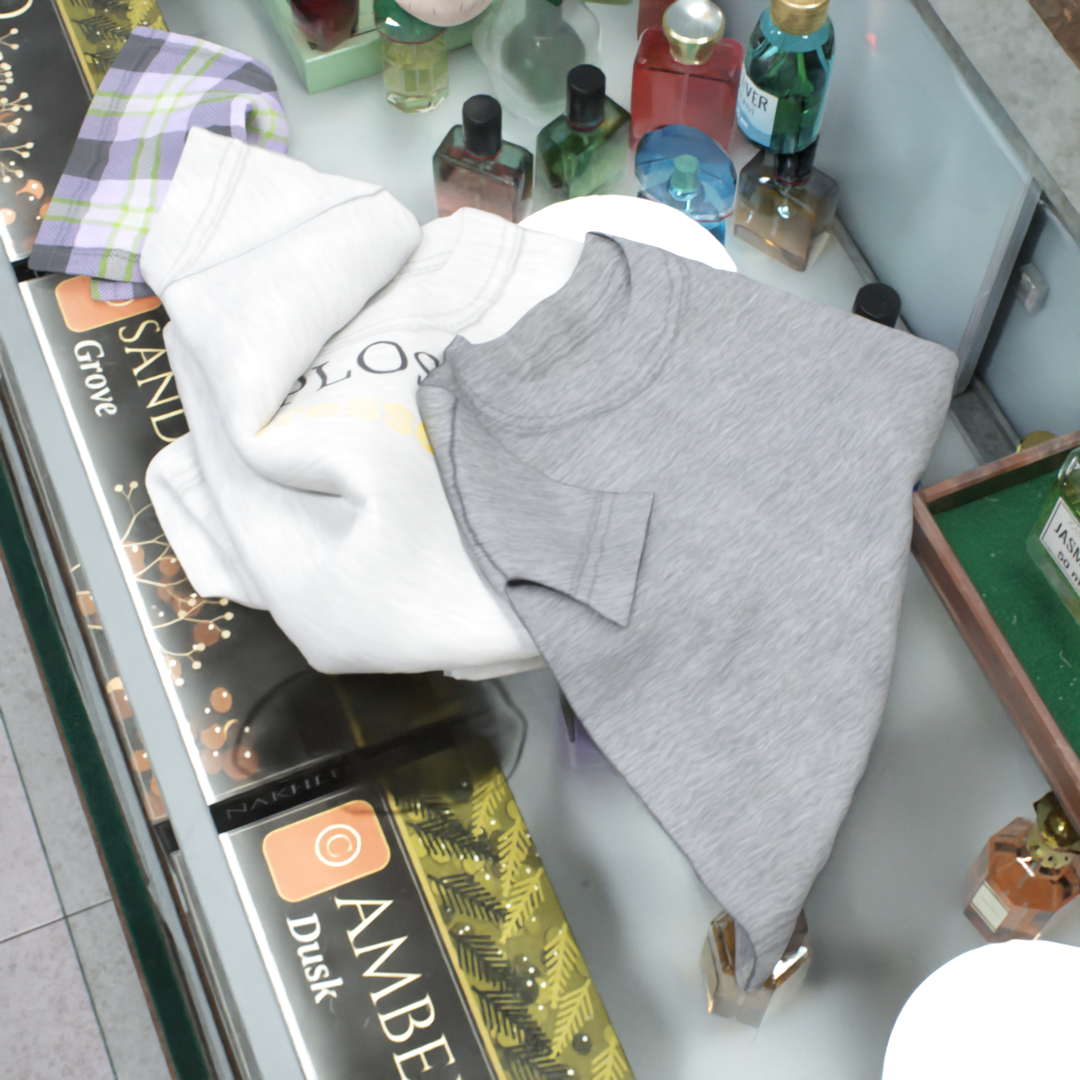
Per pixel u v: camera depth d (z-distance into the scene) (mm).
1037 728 661
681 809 660
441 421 691
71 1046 1484
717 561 690
